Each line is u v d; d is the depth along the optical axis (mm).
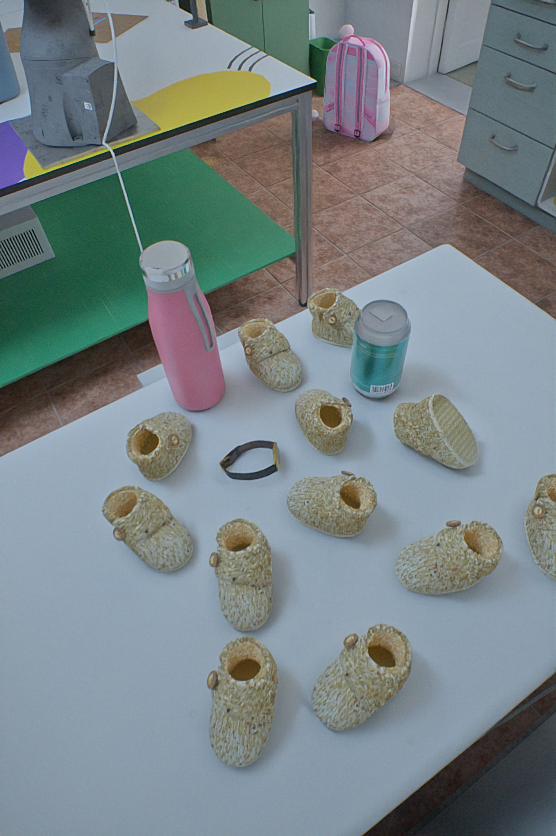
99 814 442
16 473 650
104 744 473
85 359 1935
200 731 476
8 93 1424
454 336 751
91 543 591
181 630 530
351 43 2478
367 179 2562
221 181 2175
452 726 469
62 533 600
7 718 489
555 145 1988
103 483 636
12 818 442
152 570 569
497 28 1953
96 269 1869
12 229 1775
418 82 3188
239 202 2075
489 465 625
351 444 652
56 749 472
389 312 616
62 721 486
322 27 3313
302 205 1691
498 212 2354
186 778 455
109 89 1180
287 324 782
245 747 440
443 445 593
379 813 437
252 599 510
